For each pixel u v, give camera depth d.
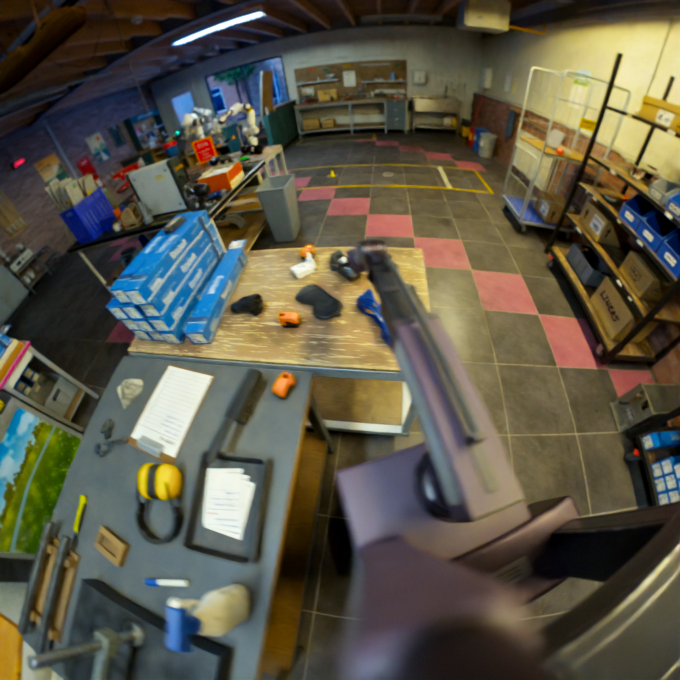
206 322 0.900
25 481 0.932
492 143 3.946
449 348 0.463
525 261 2.229
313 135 6.143
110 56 2.044
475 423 0.351
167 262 0.822
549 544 0.355
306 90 5.320
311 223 2.909
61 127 3.174
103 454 0.682
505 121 3.564
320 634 0.890
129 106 4.614
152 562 0.506
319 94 5.219
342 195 3.314
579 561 0.290
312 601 0.990
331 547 1.143
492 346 1.721
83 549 0.508
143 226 1.814
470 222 2.685
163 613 0.429
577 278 1.799
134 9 1.128
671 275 0.841
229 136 4.703
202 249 1.008
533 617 0.786
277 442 0.691
